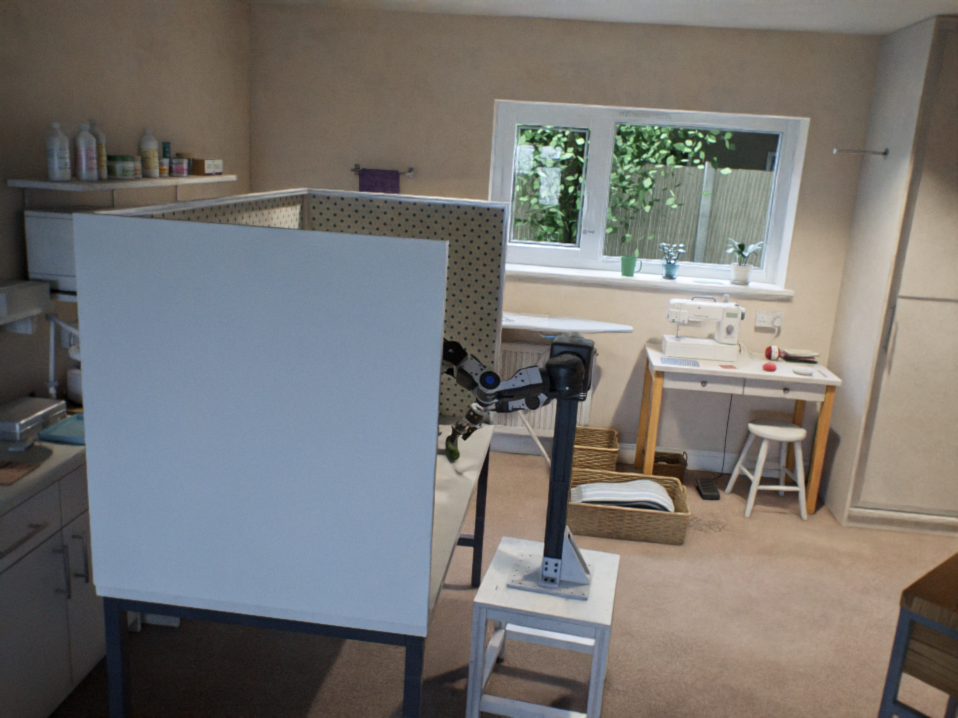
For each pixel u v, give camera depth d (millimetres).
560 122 4752
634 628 3203
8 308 2510
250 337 1748
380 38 4529
